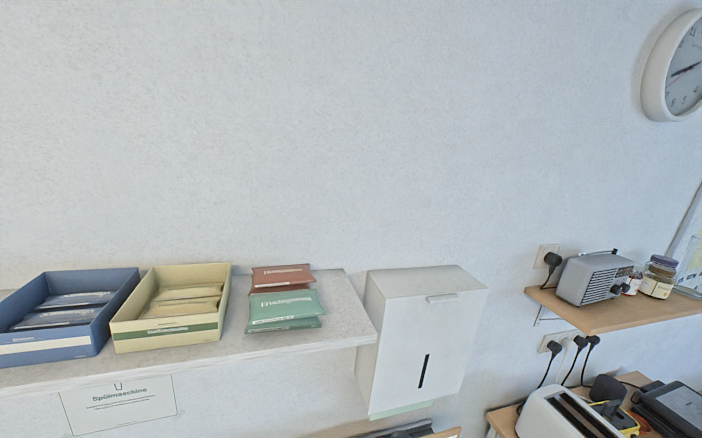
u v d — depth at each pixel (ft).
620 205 2.914
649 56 2.356
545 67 2.091
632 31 2.225
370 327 1.519
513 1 1.850
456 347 2.235
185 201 1.647
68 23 1.260
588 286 2.480
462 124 2.037
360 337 1.448
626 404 3.576
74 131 1.389
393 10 1.648
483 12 1.813
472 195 2.280
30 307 1.347
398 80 1.791
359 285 2.233
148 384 1.955
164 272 1.613
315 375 2.406
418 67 1.803
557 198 2.593
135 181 1.537
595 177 2.656
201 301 1.489
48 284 1.456
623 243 3.159
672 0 2.244
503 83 2.028
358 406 2.707
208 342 1.305
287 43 1.541
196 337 1.278
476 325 2.220
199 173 1.620
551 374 3.646
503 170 2.292
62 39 1.271
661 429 3.179
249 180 1.717
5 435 1.777
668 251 3.495
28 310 1.335
